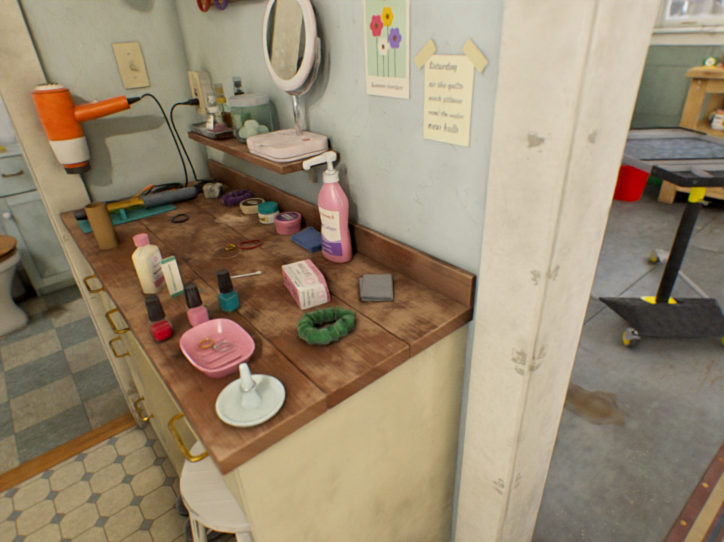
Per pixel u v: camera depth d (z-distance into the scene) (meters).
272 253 0.961
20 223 2.339
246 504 0.580
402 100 0.720
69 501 1.408
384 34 0.699
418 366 0.725
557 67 0.496
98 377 1.913
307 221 1.072
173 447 1.338
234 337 0.695
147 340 0.710
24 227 2.356
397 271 0.863
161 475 1.475
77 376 1.926
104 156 1.288
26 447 1.603
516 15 0.511
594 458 1.453
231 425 0.550
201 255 0.969
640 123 3.775
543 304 0.645
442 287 0.777
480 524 0.936
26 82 1.107
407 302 0.770
